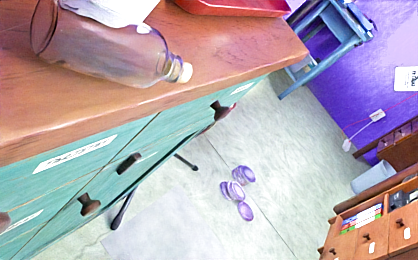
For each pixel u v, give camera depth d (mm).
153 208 1280
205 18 408
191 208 1417
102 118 210
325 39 3448
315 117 3240
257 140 2172
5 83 171
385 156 2856
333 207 2367
